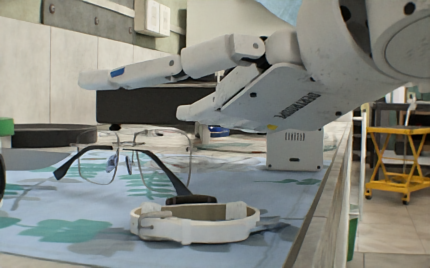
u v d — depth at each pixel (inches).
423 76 10.13
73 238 9.38
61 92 41.51
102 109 39.79
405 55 9.39
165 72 12.92
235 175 17.53
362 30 12.02
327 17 10.51
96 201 12.85
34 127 32.37
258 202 12.99
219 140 30.89
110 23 49.78
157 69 13.05
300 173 18.08
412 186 173.44
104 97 39.69
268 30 65.60
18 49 35.68
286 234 9.75
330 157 23.38
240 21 66.49
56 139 26.49
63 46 41.47
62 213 11.41
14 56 35.27
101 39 47.74
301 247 9.10
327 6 10.50
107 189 14.56
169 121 38.60
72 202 12.64
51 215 11.17
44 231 9.80
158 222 9.18
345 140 33.20
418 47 9.09
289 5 64.17
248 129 18.28
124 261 8.13
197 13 67.94
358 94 11.23
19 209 11.65
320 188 15.21
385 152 253.77
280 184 15.72
